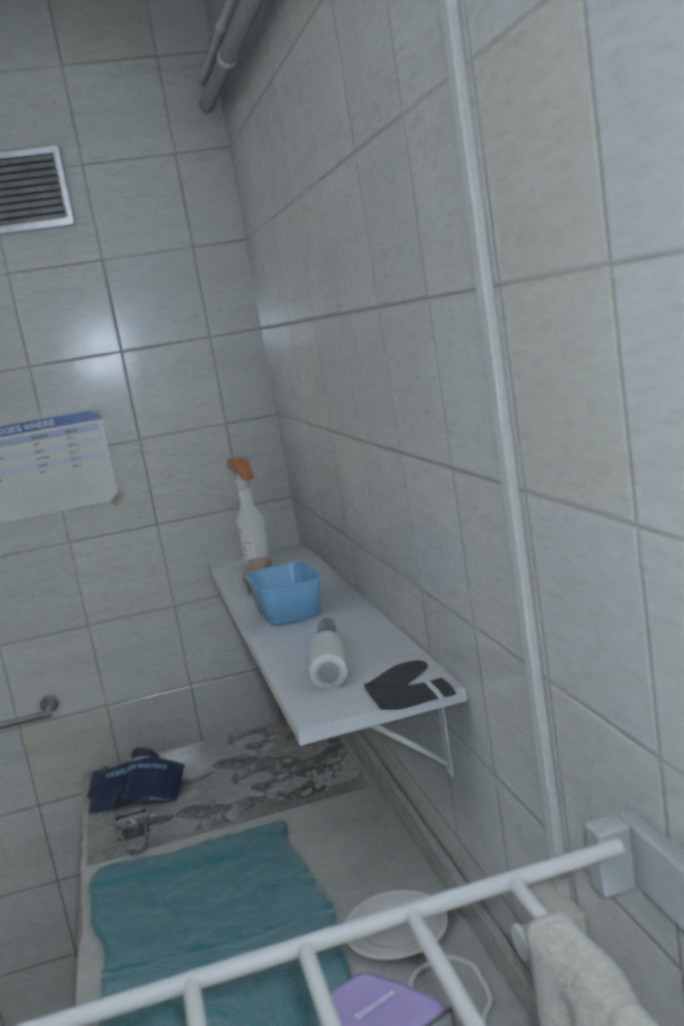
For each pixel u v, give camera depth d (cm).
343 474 166.6
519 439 91.2
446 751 137.6
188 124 205.4
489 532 104.0
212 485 219.3
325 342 159.3
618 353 70.7
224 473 219.6
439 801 149.0
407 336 117.2
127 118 202.1
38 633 214.6
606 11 63.3
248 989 134.5
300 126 146.0
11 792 218.9
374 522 152.3
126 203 204.7
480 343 95.5
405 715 121.9
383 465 140.1
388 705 120.7
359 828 173.2
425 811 159.4
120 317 208.2
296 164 153.3
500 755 115.9
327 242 144.7
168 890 162.7
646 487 70.8
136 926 153.4
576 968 65.6
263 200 184.5
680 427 65.0
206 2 199.1
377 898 149.0
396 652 139.8
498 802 120.5
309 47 132.5
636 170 63.7
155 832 183.6
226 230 211.0
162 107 203.5
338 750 205.6
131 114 202.2
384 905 147.5
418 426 120.3
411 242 108.9
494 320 89.9
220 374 215.7
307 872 161.0
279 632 158.0
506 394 91.5
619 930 92.3
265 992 133.6
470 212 88.5
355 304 136.8
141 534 217.0
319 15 124.9
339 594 174.0
